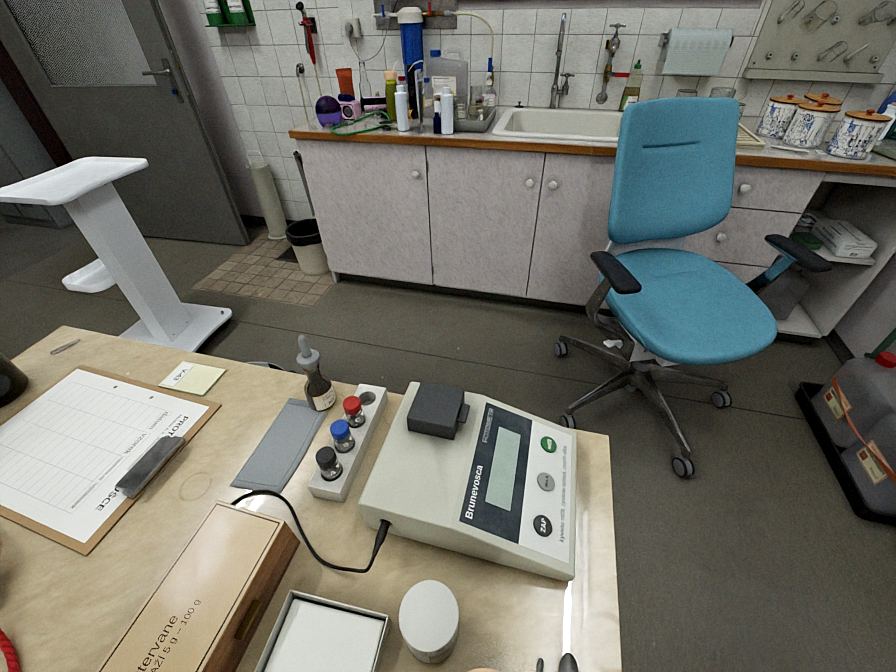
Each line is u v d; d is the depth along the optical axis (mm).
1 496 493
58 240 2812
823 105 1368
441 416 466
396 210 1849
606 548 438
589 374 1702
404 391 1652
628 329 1174
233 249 2635
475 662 364
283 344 1893
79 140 2392
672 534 1189
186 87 2046
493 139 1525
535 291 1941
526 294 1992
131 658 322
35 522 467
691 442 1433
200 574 371
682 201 1272
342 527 462
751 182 1394
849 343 1701
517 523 416
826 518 1209
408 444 469
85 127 2320
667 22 1626
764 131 1502
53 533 457
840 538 1162
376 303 2131
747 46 1607
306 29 1939
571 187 1573
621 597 1067
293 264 2467
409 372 1735
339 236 2036
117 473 517
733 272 1621
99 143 2373
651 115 1132
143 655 324
